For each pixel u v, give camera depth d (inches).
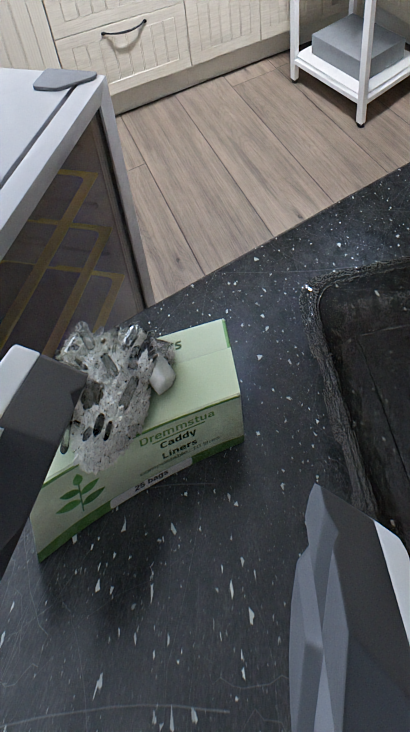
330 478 16.55
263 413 17.80
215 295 21.33
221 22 85.00
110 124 39.68
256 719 14.52
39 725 14.90
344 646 3.16
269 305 20.88
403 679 3.17
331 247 22.97
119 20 75.17
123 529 16.15
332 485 16.45
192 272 61.05
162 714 14.65
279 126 81.38
